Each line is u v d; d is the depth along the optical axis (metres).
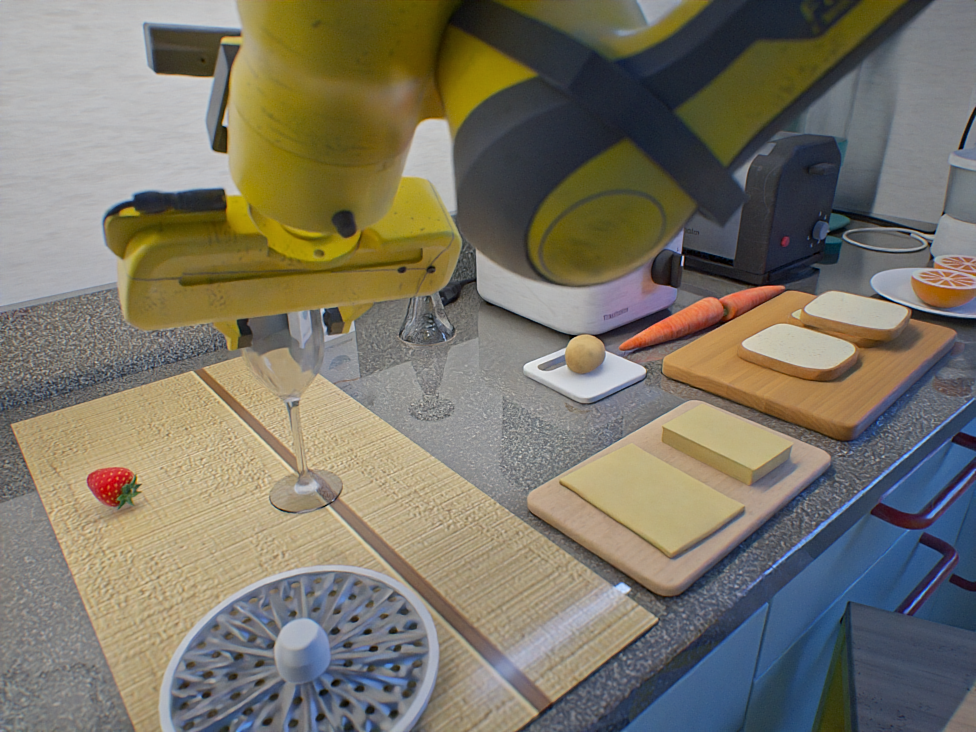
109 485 0.529
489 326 0.873
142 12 0.682
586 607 0.448
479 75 0.265
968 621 1.313
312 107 0.294
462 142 0.264
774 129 0.252
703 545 0.487
